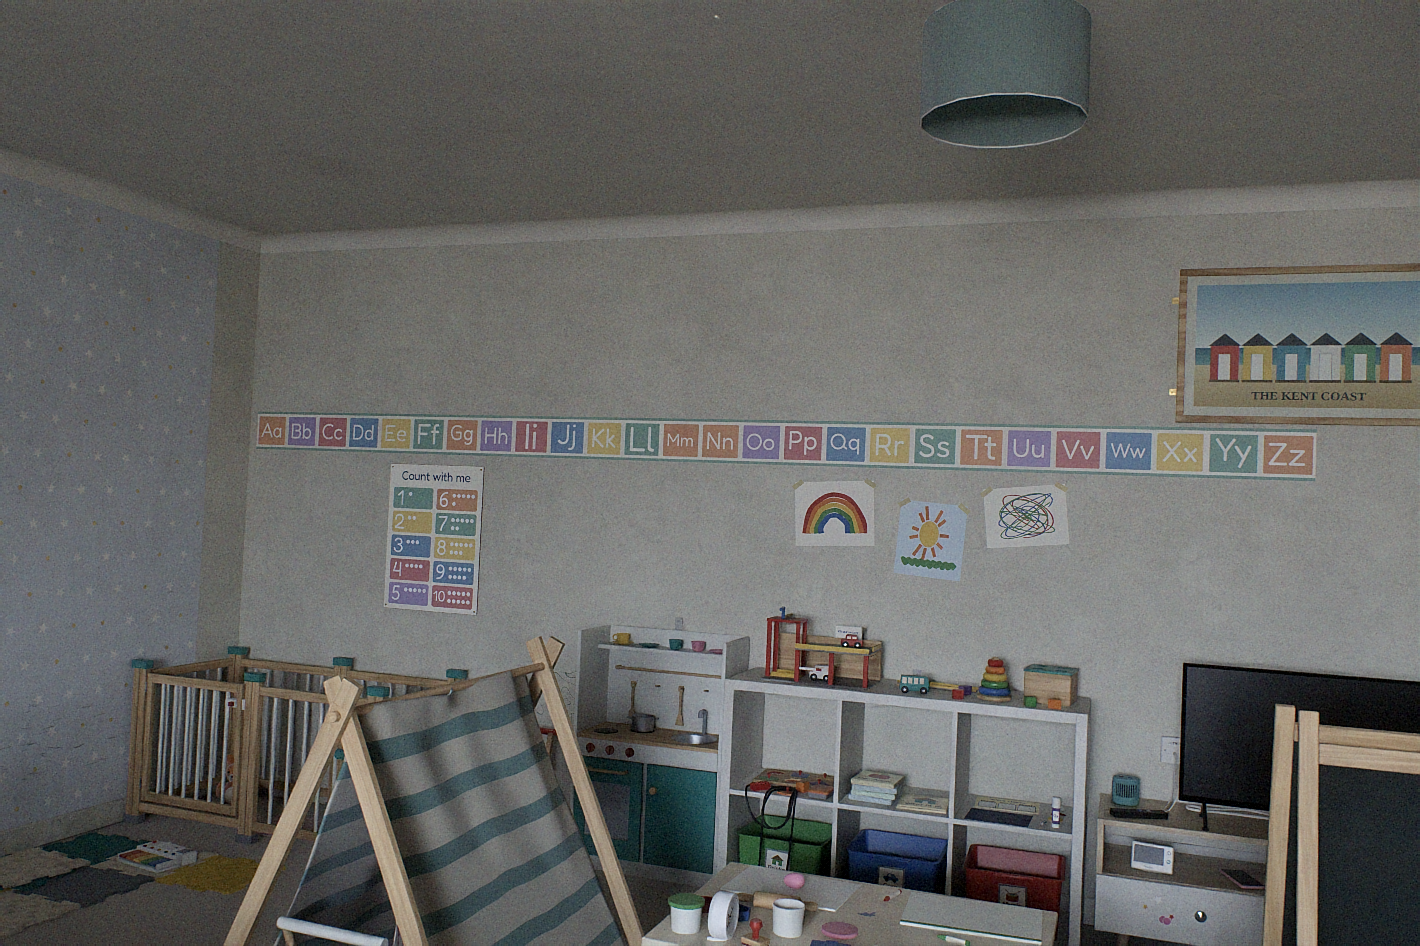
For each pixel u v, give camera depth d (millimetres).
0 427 4077
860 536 4262
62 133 3792
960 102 2412
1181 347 3894
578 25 2750
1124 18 2579
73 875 3932
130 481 4620
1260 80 2899
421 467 4917
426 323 4947
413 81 3174
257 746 4421
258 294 5263
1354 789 2272
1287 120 3174
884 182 3948
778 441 4387
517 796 2735
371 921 2768
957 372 4168
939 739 4133
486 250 4862
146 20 2830
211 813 4491
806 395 4357
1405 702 3403
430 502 4894
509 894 2566
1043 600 4032
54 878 3894
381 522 4982
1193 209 3916
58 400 4296
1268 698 3528
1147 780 3892
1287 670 3761
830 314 4339
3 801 4131
